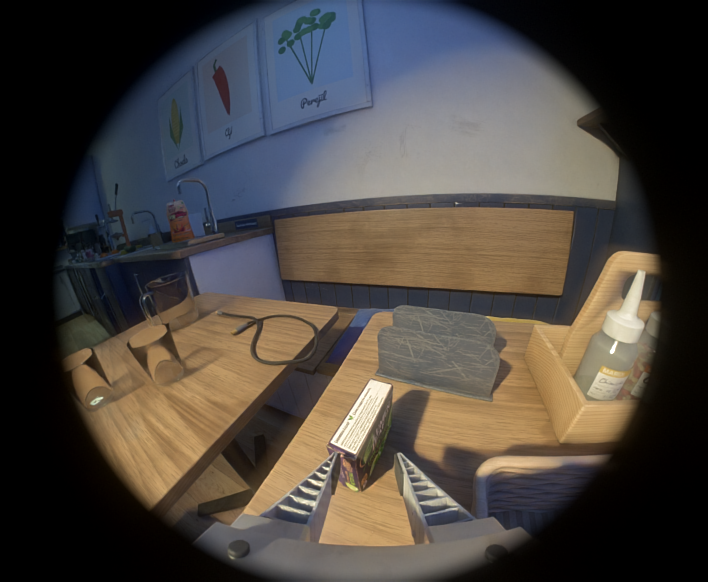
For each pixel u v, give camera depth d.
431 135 0.750
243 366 0.360
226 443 0.238
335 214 0.996
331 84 0.776
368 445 0.164
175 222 0.875
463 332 0.308
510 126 0.634
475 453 0.192
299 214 1.086
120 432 0.210
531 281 0.770
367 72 0.711
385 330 0.290
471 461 0.185
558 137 0.581
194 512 0.576
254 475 0.600
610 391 0.149
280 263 1.198
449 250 0.861
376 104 0.769
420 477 0.105
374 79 0.728
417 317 0.335
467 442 0.205
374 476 0.185
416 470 0.111
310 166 0.971
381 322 0.470
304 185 1.019
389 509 0.154
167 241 1.532
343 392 0.297
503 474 0.124
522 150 0.651
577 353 0.204
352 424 0.173
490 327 0.286
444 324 0.318
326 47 0.711
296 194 1.053
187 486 0.178
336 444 0.156
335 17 0.640
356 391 0.297
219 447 0.227
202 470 0.200
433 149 0.769
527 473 0.116
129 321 1.243
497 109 0.627
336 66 0.737
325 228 1.035
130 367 0.349
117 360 0.368
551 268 0.726
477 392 0.259
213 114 1.020
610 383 0.148
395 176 0.862
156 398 0.279
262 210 1.164
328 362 0.711
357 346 0.397
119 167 1.641
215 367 0.357
